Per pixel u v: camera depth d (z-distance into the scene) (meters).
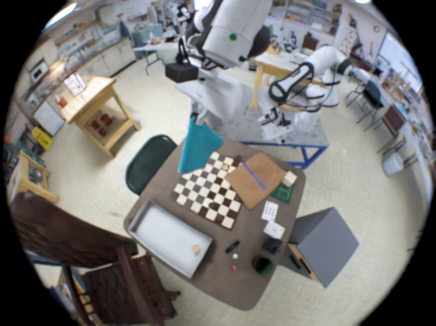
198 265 0.485
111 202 1.357
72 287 0.375
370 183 1.309
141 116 2.064
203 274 0.491
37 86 1.385
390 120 1.199
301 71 0.495
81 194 1.395
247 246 0.548
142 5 2.708
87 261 0.533
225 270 0.498
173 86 2.457
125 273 0.499
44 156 1.808
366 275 0.737
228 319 0.773
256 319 0.754
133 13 2.686
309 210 1.250
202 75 0.222
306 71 0.487
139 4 2.601
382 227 0.977
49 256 0.318
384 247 0.832
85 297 0.577
